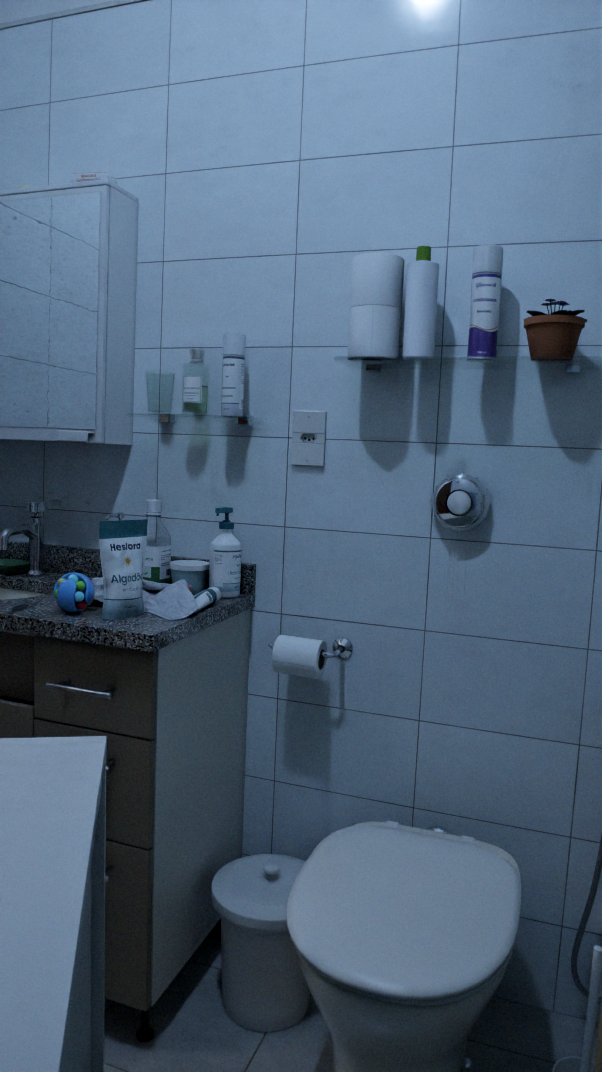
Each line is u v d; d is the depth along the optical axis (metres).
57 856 0.723
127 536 1.430
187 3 1.671
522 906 1.584
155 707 1.351
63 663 1.395
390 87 1.537
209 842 1.615
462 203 1.509
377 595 1.636
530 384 1.494
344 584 1.659
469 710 1.589
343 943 1.095
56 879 0.684
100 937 1.040
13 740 1.004
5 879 0.679
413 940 1.106
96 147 1.778
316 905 1.188
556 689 1.525
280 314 1.658
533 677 1.539
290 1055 1.437
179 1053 1.429
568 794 1.534
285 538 1.697
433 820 1.635
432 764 1.625
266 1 1.609
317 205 1.609
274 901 1.477
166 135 1.714
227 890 1.512
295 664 1.590
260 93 1.631
